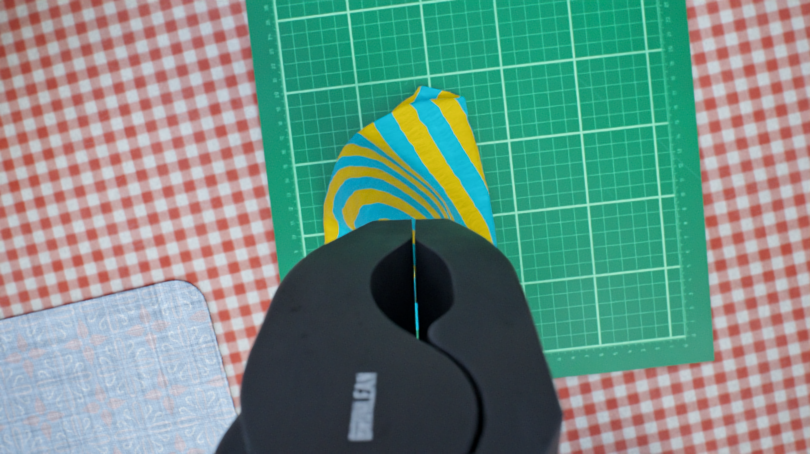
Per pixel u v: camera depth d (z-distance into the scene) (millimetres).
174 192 390
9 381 401
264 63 380
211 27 382
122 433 401
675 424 391
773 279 382
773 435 389
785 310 384
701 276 380
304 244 387
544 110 376
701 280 381
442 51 376
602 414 392
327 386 106
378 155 332
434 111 361
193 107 386
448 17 374
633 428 392
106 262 395
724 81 374
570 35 372
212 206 390
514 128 378
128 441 401
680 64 372
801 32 371
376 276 149
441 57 376
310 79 379
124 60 386
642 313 383
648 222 379
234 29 382
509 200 381
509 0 372
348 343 117
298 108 381
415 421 97
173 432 400
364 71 378
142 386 398
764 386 387
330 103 380
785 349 385
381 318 125
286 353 115
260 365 112
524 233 382
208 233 391
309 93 380
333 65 378
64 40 385
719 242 382
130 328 396
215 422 398
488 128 378
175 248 393
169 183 390
